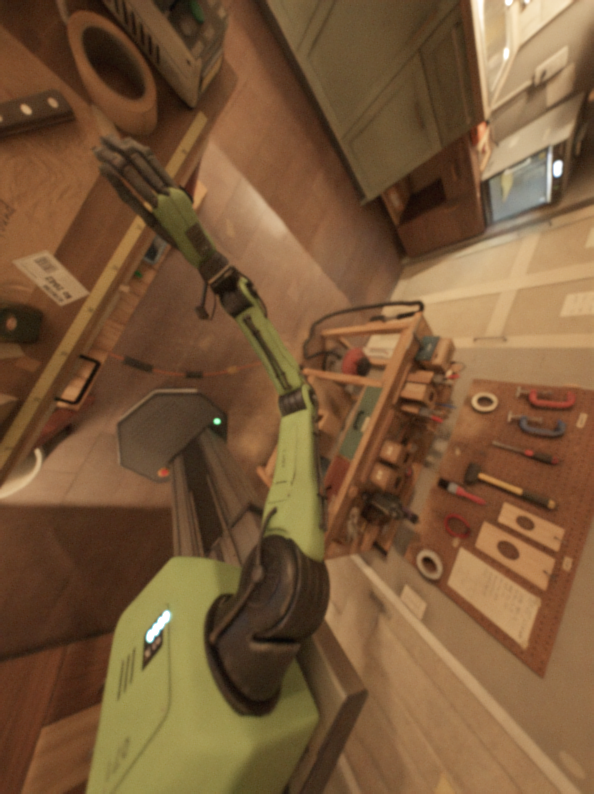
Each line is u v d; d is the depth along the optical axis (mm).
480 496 1074
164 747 179
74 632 1162
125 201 281
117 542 1200
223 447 973
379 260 2046
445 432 1325
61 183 339
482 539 998
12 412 357
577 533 829
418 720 953
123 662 251
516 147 1329
